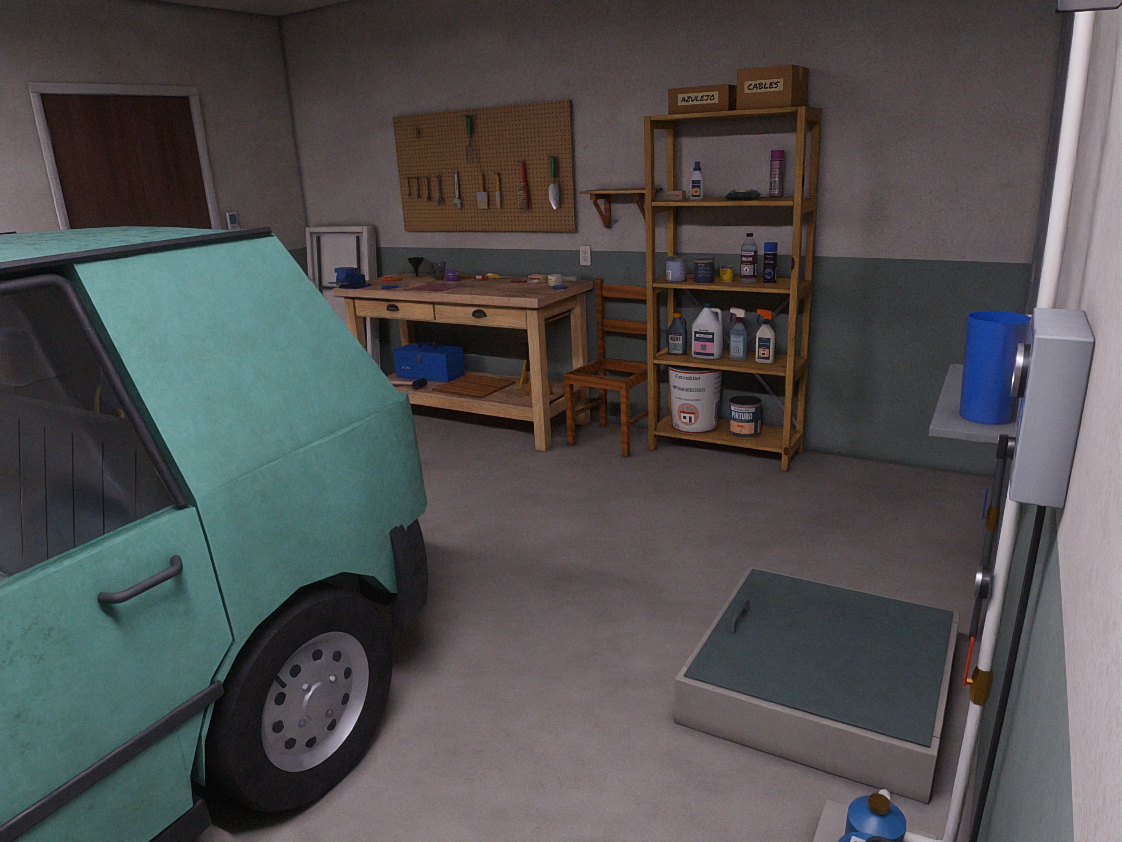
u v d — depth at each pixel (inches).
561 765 82.09
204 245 65.33
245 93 193.30
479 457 168.75
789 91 131.23
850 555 121.00
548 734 86.70
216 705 67.47
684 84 152.02
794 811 74.53
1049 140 116.81
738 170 152.18
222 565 64.19
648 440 167.24
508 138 174.76
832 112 140.06
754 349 162.45
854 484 146.03
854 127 139.01
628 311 174.64
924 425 149.64
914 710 77.85
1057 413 38.86
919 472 149.70
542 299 158.21
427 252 198.40
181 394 62.07
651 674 95.93
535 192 175.73
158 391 60.41
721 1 143.42
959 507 134.59
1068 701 28.99
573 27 159.65
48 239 66.32
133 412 58.63
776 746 81.22
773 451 153.37
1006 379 61.88
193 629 62.22
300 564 71.61
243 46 190.72
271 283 70.86
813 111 135.33
